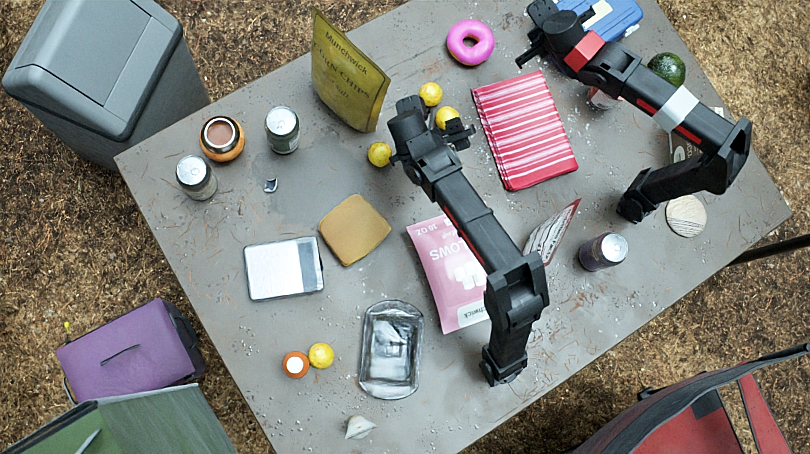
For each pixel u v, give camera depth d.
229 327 1.366
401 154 1.212
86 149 2.132
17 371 2.194
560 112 1.538
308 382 1.364
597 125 1.543
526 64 1.550
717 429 2.037
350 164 1.458
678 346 2.489
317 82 1.396
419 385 1.389
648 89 1.121
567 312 1.454
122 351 1.946
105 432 0.838
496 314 1.056
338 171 1.452
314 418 1.352
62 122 1.849
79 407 0.853
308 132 1.460
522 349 1.229
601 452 1.603
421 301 1.422
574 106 1.545
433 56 1.527
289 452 1.334
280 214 1.420
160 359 1.996
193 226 1.394
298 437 1.342
